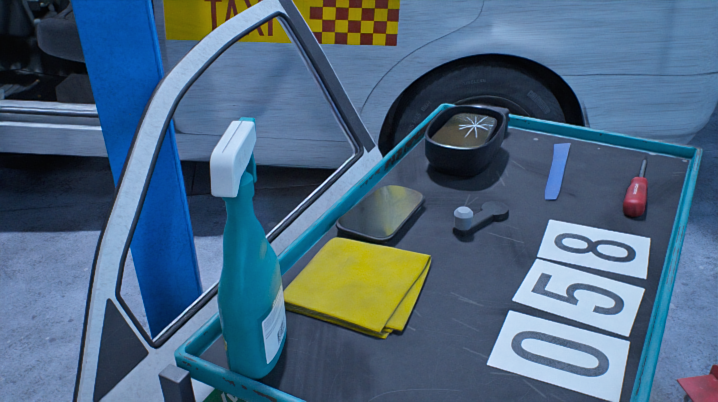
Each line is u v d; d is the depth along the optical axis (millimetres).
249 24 1493
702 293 2174
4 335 2078
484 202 1055
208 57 1376
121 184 1160
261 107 2312
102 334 1055
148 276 1522
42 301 2218
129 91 1310
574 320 813
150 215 1450
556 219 1008
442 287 874
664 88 2282
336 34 2138
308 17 2114
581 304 837
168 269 1528
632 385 722
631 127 2367
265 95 2274
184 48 2167
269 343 729
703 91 2307
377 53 2170
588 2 2107
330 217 1002
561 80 2570
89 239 2530
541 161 1169
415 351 774
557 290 861
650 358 726
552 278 883
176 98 1284
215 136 2377
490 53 2360
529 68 2366
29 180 2944
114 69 1282
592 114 2321
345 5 2096
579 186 1091
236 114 2323
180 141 2396
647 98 2307
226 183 628
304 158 2455
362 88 2249
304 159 2459
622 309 827
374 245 940
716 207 2621
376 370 749
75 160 3101
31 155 2991
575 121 2582
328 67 1649
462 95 2293
